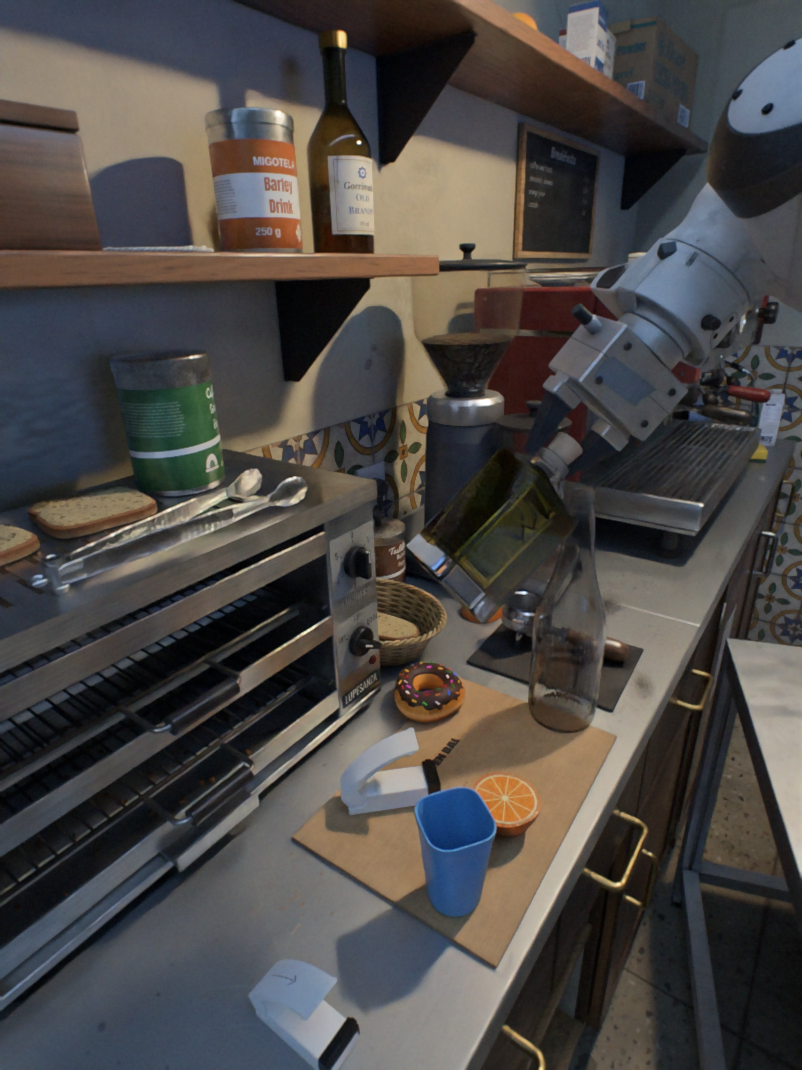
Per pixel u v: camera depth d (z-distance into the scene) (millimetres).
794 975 1342
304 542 647
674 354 480
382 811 668
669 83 1552
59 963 531
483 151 1292
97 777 504
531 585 1043
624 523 1418
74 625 456
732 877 1414
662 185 2042
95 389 740
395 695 817
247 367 916
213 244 827
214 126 683
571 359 494
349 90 961
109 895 557
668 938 1426
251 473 676
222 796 575
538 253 1552
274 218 715
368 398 1160
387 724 805
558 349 1198
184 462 669
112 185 705
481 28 883
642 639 973
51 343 689
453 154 1211
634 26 1438
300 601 703
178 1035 478
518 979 519
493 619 1032
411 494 1349
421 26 870
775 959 1374
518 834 636
